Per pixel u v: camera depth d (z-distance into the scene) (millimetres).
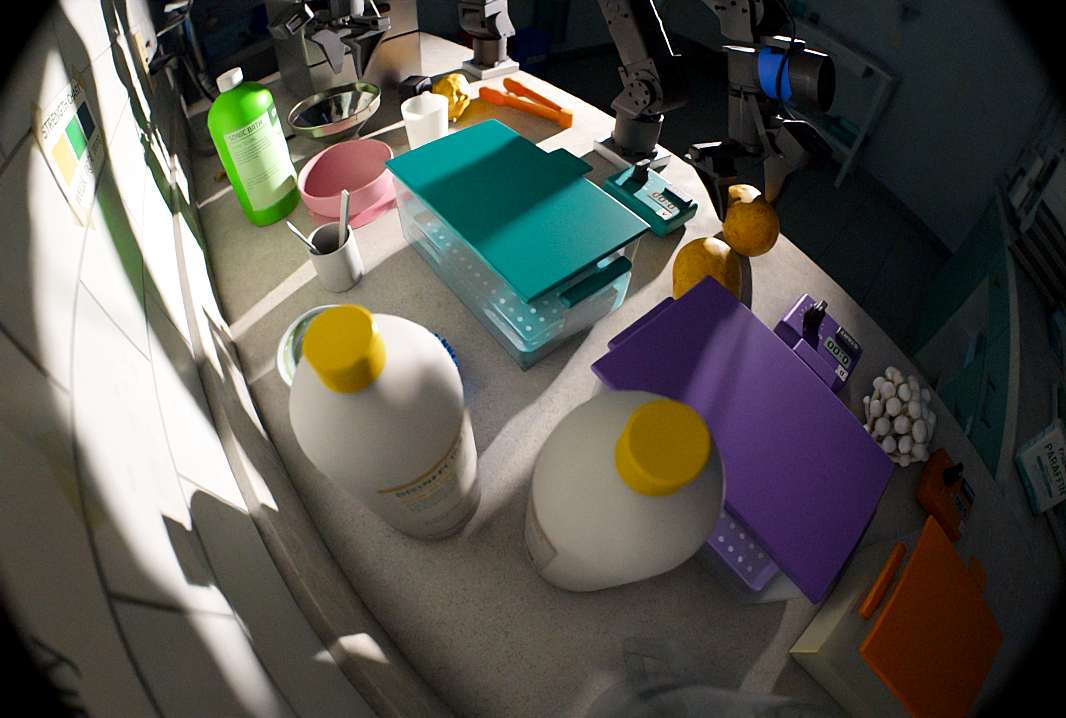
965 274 1139
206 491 182
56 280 98
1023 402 392
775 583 298
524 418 377
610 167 571
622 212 361
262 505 228
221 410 258
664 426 147
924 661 153
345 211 393
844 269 1791
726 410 268
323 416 171
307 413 174
